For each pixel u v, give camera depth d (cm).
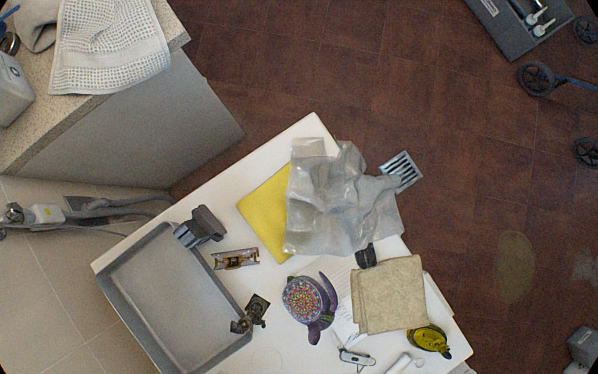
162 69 60.1
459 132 143.6
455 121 143.9
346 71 145.0
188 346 55.6
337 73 144.9
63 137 59.9
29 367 38.2
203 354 55.6
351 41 145.7
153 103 71.5
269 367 55.7
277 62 145.2
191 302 56.0
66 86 53.3
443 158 143.0
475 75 145.0
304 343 55.9
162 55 56.9
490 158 143.0
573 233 141.2
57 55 55.1
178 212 57.0
